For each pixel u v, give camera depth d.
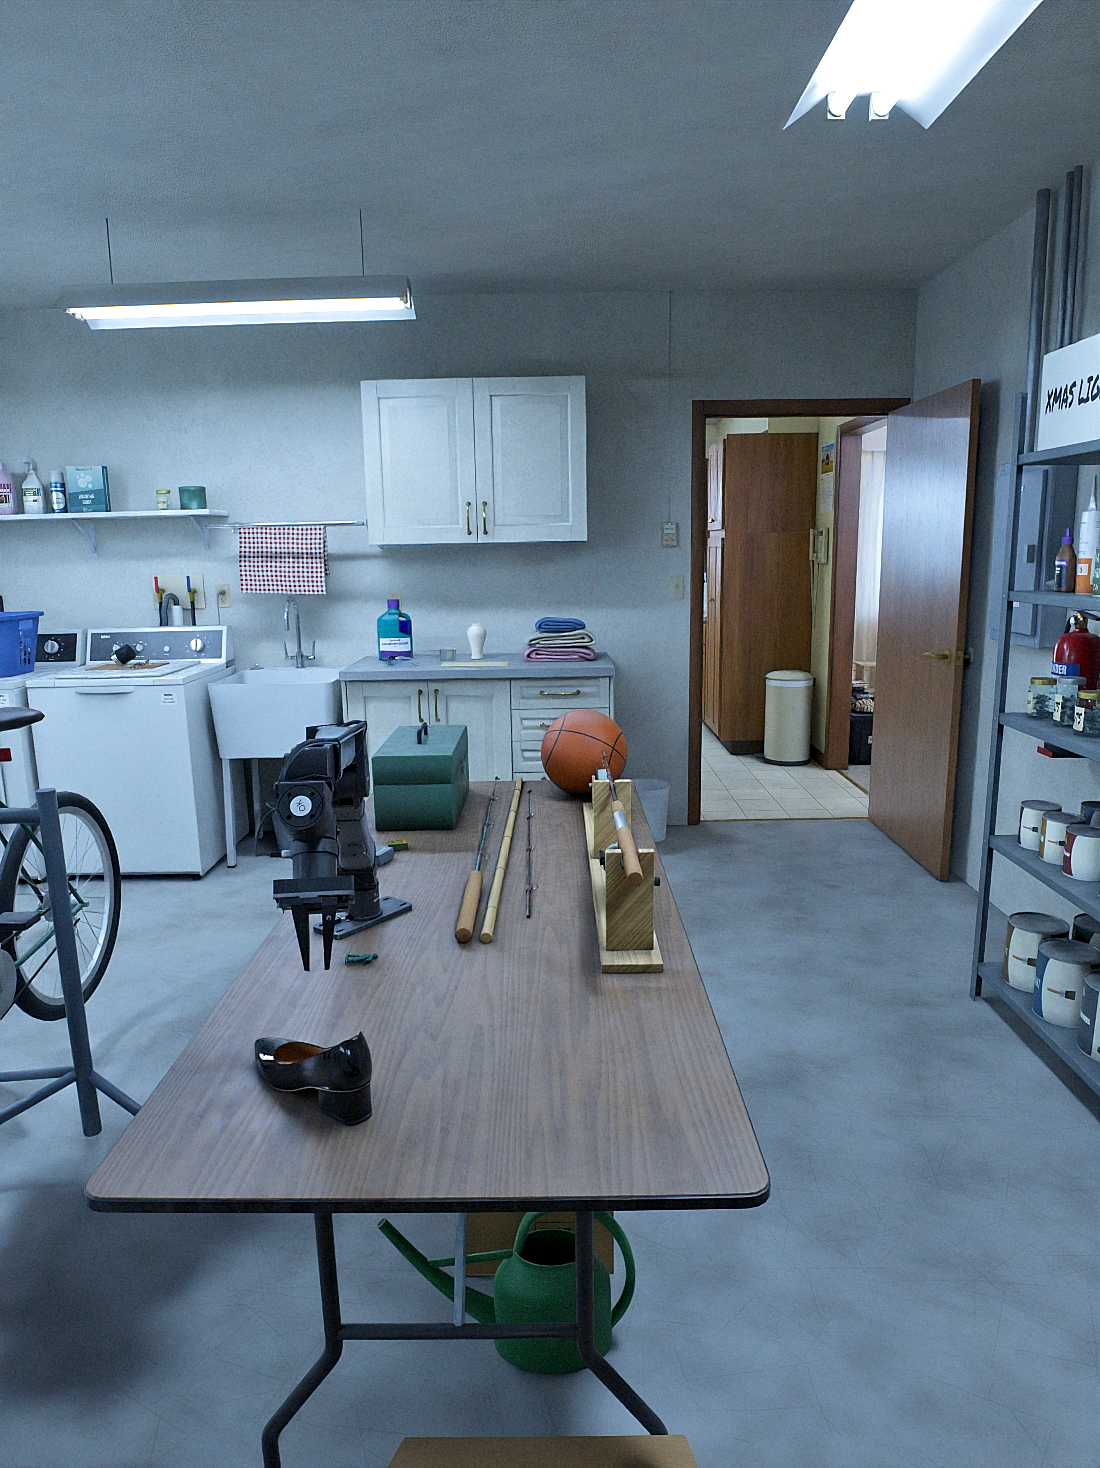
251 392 4.406
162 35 2.065
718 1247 1.894
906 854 4.289
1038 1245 1.870
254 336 4.356
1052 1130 2.242
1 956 2.233
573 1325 1.294
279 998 1.437
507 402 4.099
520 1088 1.186
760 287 4.269
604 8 2.007
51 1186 2.103
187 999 3.006
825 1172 2.117
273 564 4.352
